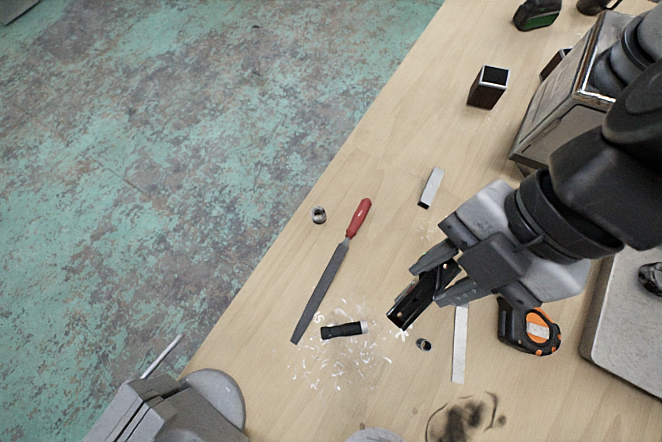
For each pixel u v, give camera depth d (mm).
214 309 1413
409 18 2101
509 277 174
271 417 464
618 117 132
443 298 265
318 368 485
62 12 2477
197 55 2130
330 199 604
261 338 510
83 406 1294
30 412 1302
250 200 1629
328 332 481
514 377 458
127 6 2436
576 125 412
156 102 1980
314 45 2072
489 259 180
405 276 532
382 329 500
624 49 355
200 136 1835
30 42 2351
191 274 1490
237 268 1483
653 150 117
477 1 802
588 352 440
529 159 521
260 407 470
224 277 1470
